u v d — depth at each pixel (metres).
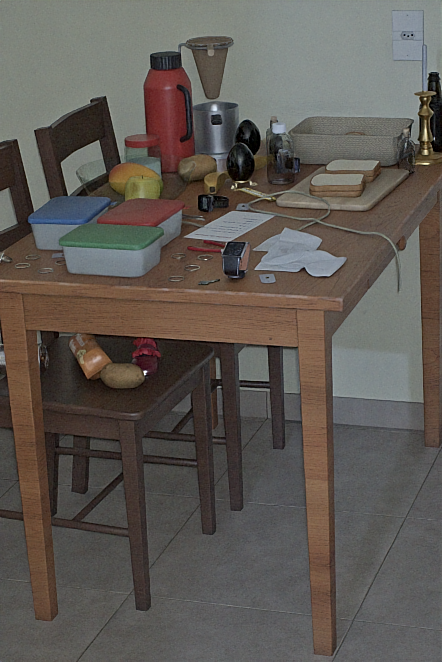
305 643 3.295
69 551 3.735
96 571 3.635
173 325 3.111
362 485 3.990
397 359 4.260
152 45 4.193
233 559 3.657
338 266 3.084
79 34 4.247
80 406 3.347
